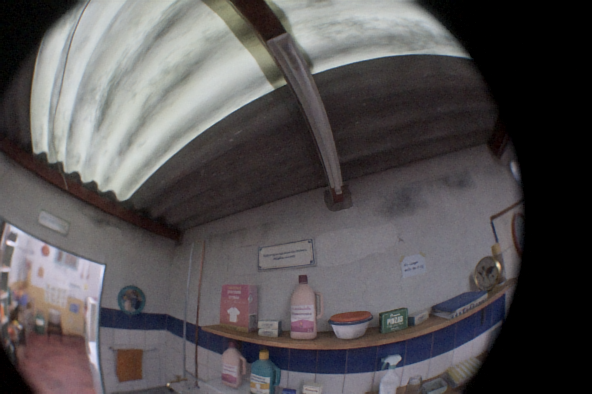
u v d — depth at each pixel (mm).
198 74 391
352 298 617
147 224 1309
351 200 805
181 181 975
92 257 871
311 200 958
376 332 416
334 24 204
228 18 229
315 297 617
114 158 685
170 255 1537
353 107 485
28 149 370
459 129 272
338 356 517
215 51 314
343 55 280
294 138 660
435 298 349
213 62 355
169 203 1143
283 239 966
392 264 561
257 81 419
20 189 361
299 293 642
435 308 298
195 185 980
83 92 299
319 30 241
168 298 1358
